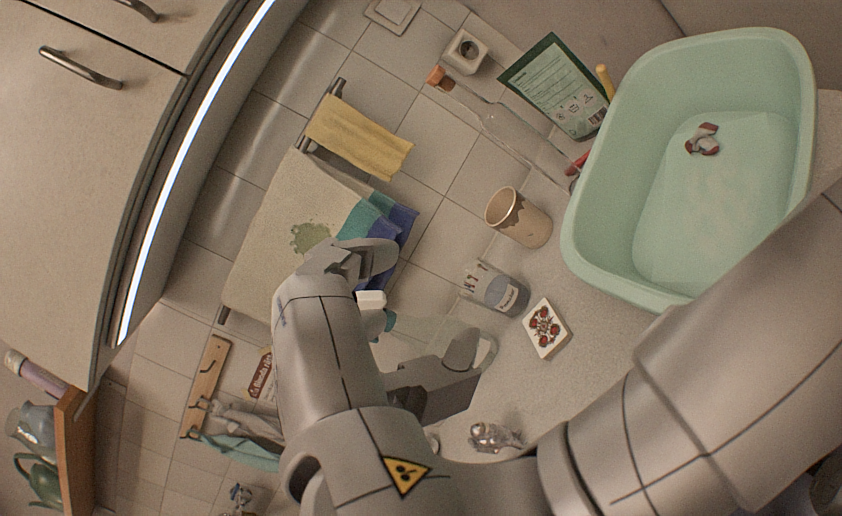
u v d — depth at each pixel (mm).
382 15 578
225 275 633
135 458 659
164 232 455
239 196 605
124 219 287
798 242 55
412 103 652
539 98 599
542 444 95
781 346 50
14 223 233
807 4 368
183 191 466
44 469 485
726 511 51
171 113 289
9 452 518
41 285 260
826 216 50
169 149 314
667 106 435
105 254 283
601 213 447
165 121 284
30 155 226
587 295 498
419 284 757
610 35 742
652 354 77
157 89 262
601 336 445
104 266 285
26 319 259
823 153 228
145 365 621
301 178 561
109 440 634
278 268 586
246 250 565
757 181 307
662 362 72
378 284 683
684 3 693
